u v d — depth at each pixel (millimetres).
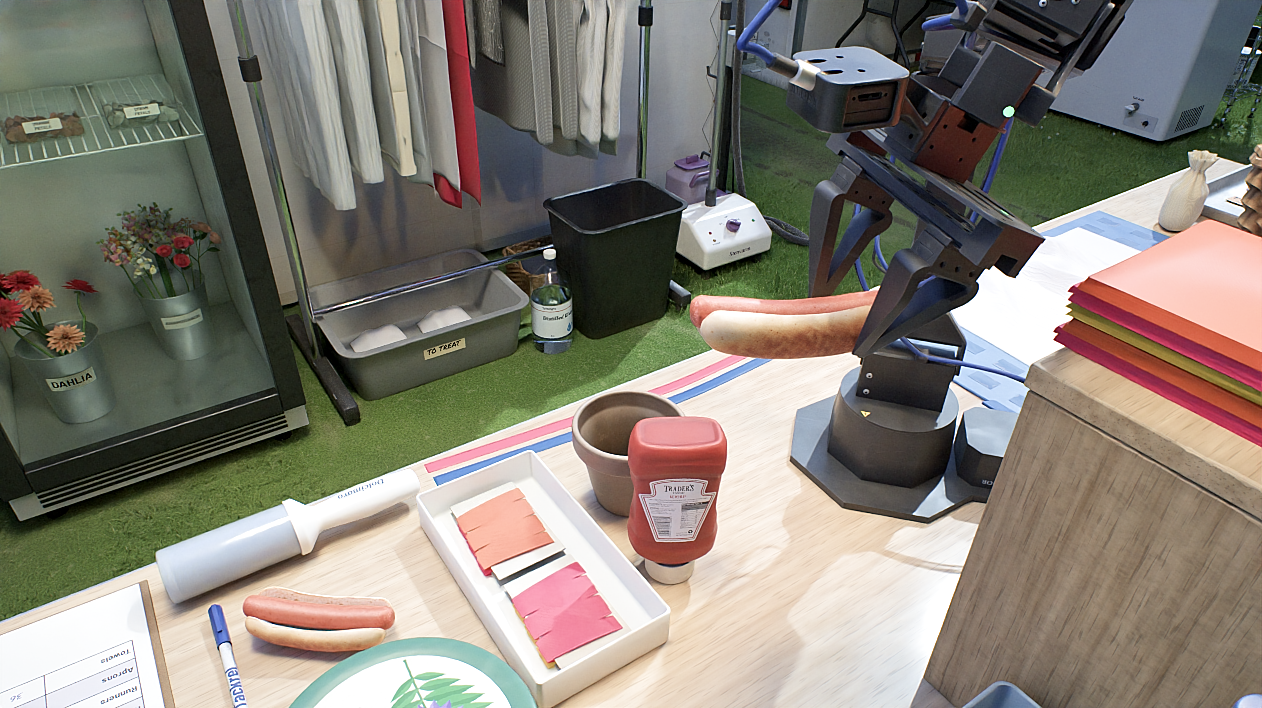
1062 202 3420
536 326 2387
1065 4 411
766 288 2781
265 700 666
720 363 1071
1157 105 3890
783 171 3645
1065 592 546
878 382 863
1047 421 517
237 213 1682
